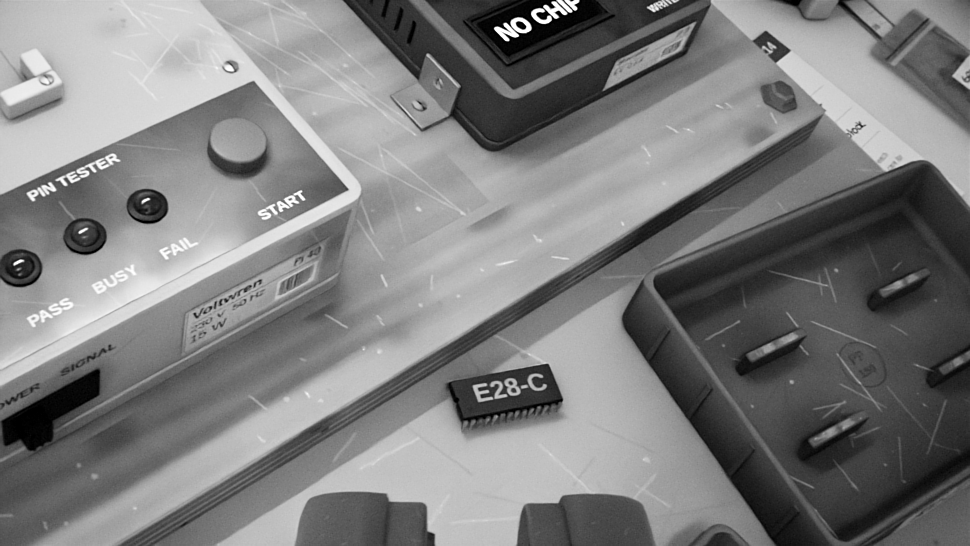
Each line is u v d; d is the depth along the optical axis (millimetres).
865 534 412
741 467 433
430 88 479
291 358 408
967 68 792
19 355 335
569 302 468
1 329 338
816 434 447
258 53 475
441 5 470
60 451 371
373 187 453
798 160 538
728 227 507
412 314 428
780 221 479
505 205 462
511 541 411
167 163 381
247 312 395
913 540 446
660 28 493
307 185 389
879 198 520
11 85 383
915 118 774
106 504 366
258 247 373
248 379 400
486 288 440
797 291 493
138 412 385
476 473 421
